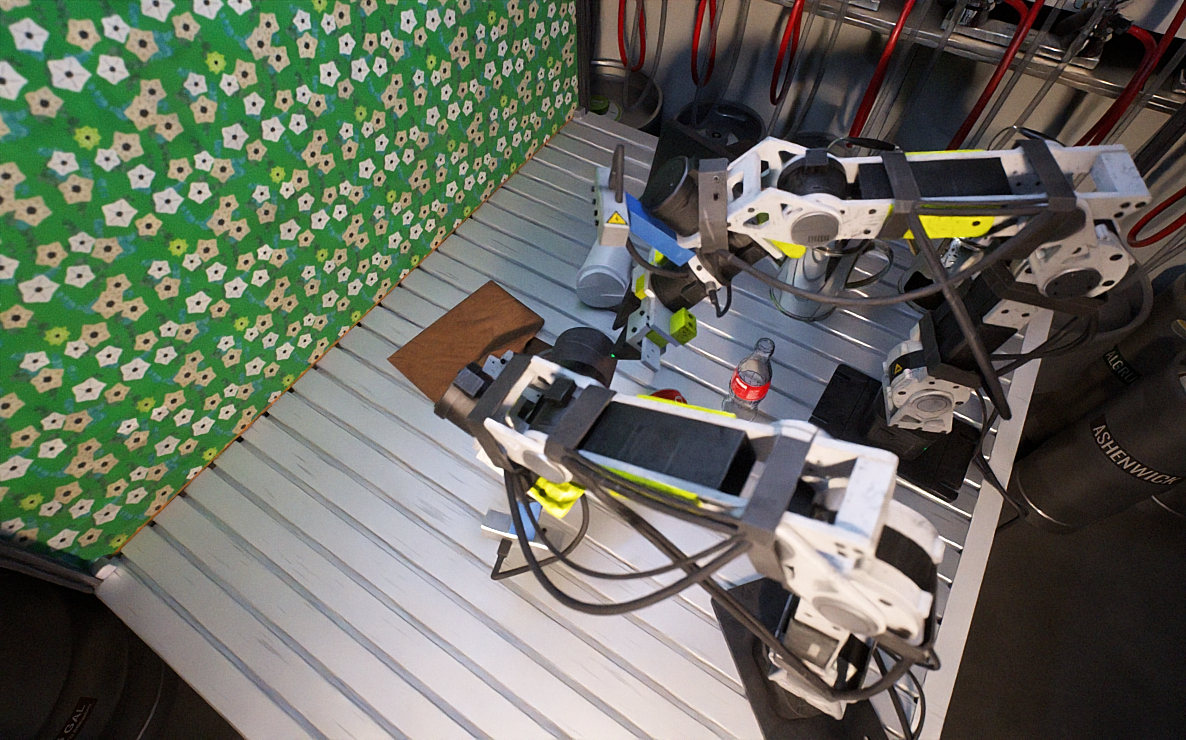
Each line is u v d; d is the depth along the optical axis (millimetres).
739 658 700
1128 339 1425
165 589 763
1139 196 465
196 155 648
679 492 394
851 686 536
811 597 400
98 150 568
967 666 1437
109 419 698
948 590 747
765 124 1756
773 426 402
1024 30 1033
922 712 621
